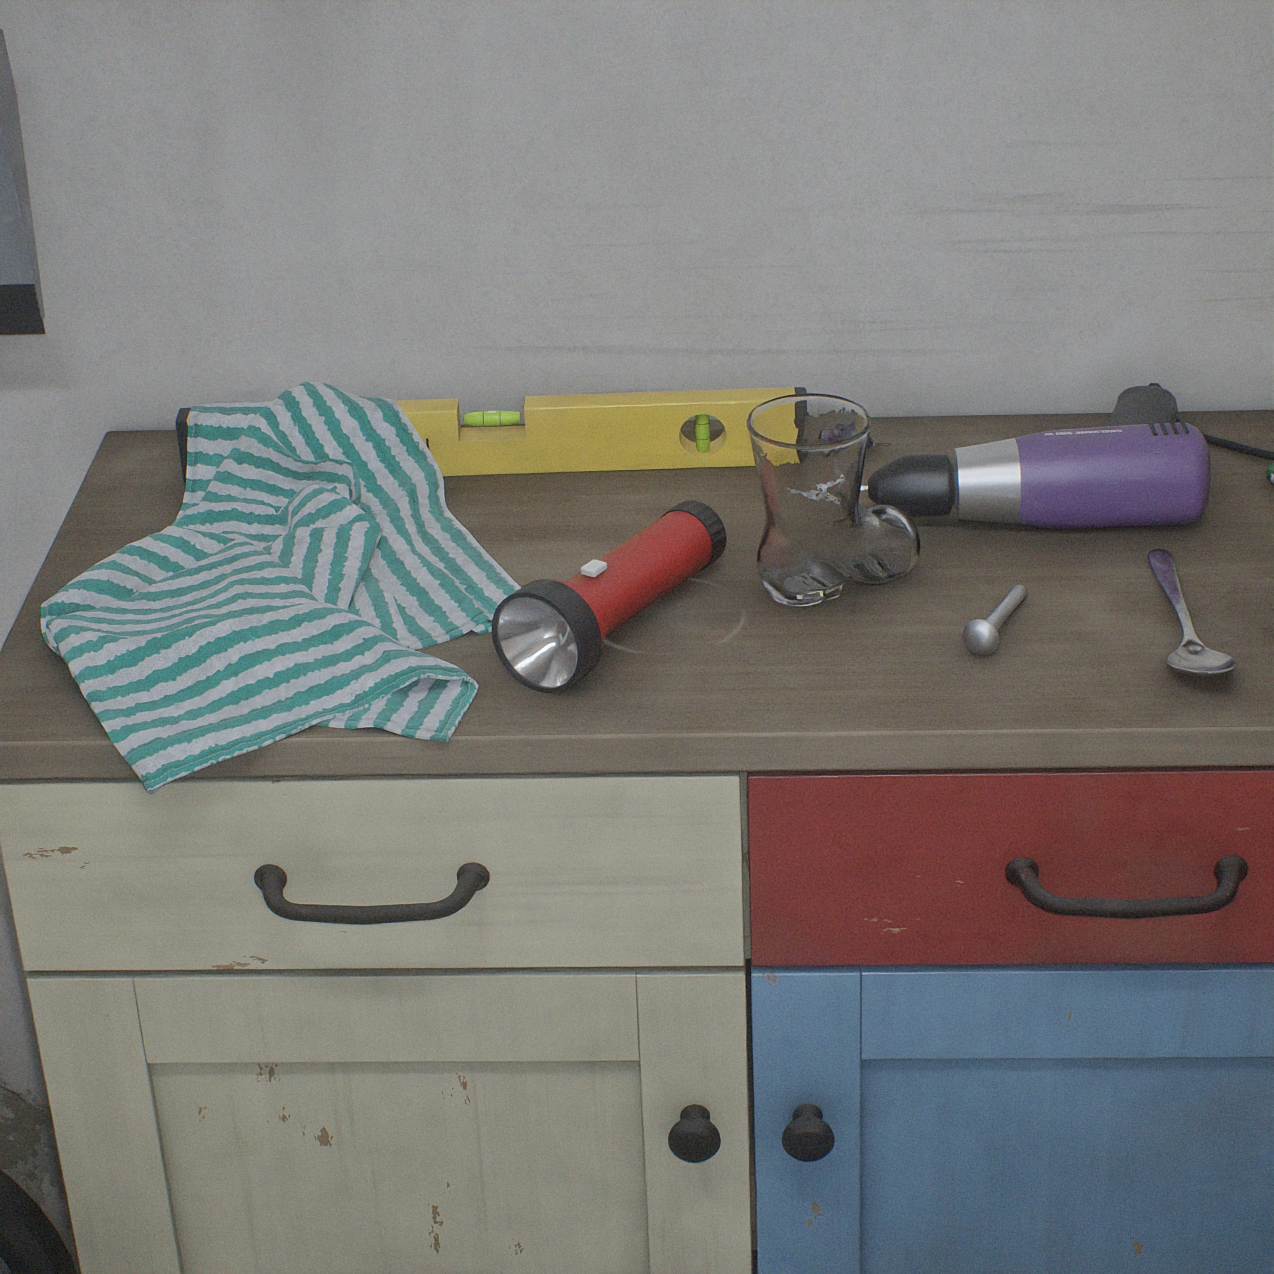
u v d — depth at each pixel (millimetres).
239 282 1967
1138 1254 1828
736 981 1717
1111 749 1614
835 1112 1767
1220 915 1676
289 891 1695
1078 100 1874
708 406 1906
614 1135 1794
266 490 1895
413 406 1917
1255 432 1945
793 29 1856
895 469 1814
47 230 1953
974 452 1811
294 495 1867
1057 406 1990
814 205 1920
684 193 1919
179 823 1673
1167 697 1634
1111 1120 1771
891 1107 1773
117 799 1666
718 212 1925
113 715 1650
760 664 1687
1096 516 1801
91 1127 1799
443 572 1781
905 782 1636
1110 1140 1779
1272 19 1840
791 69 1871
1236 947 1688
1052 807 1641
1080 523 1808
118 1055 1767
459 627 1735
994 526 1835
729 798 1647
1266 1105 1760
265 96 1896
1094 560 1788
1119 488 1790
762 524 1851
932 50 1860
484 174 1918
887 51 1862
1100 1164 1790
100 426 2030
